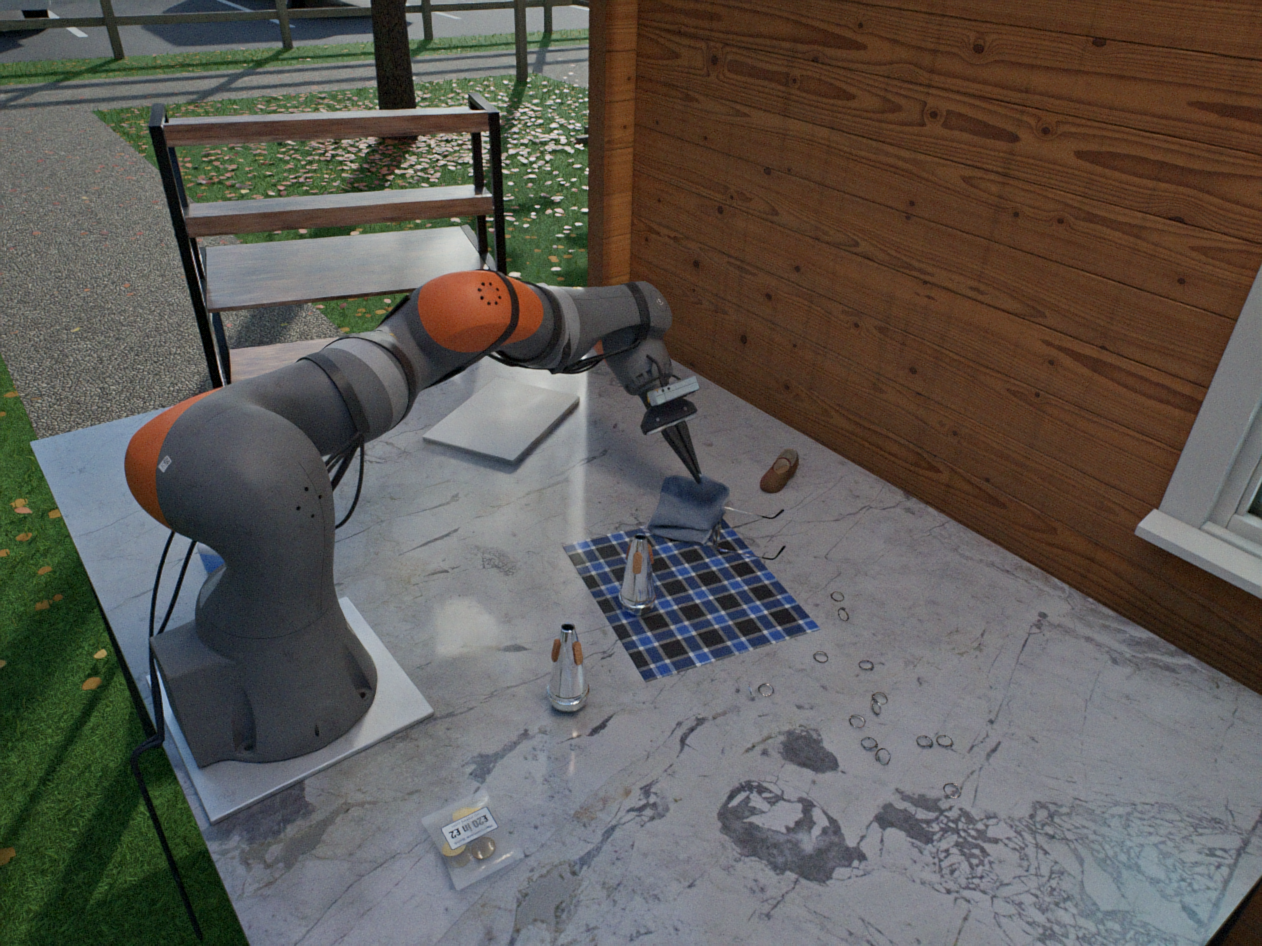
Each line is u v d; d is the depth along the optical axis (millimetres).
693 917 1041
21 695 2406
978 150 1579
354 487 1737
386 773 1192
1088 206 1460
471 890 1060
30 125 7342
